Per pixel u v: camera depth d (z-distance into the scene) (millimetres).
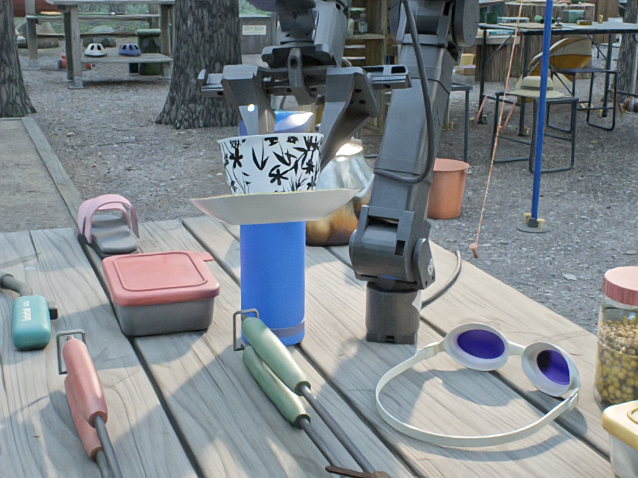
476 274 1301
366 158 5857
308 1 725
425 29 1056
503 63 9663
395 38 1085
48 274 1281
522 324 1123
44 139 6316
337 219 1405
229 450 826
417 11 1055
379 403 893
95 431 808
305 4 732
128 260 1165
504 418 890
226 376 973
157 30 9791
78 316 1132
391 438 852
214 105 6897
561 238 4206
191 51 6802
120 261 1161
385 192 1031
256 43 12222
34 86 8970
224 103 6922
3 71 7147
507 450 832
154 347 1044
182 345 1050
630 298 876
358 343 1061
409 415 894
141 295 1048
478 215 4566
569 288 3555
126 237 1374
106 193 4917
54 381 957
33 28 10230
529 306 1182
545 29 4091
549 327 1114
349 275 1291
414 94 1042
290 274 1026
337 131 768
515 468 802
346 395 940
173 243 1427
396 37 1058
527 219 4368
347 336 1081
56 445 832
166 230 1495
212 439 845
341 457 817
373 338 1064
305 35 765
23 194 4861
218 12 6762
